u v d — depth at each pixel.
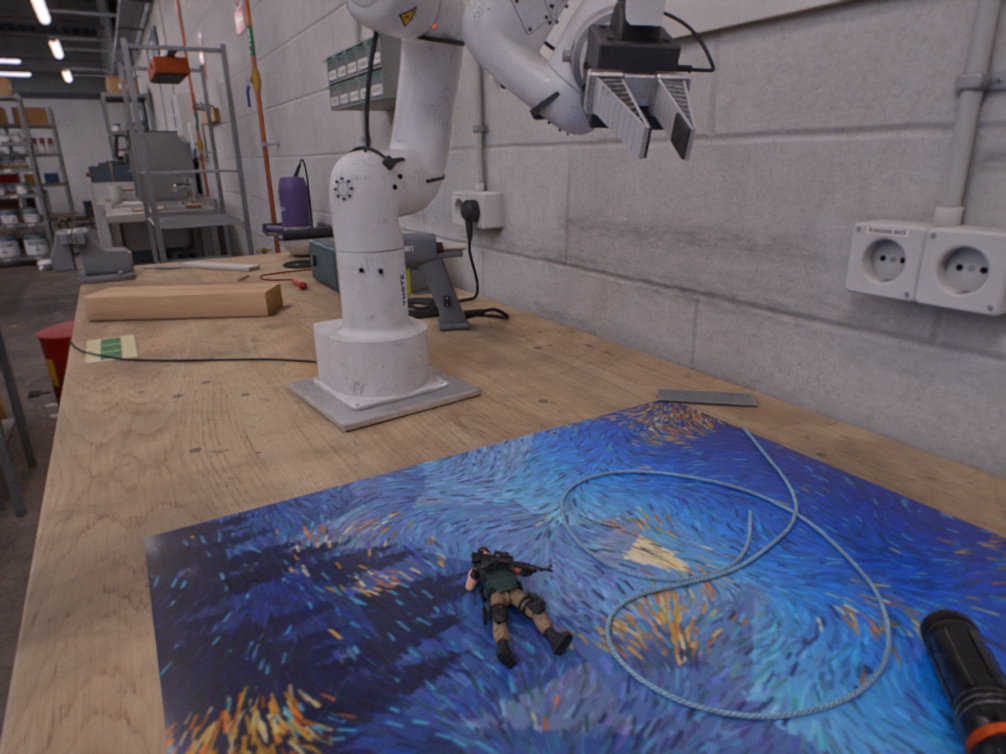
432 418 0.737
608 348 0.984
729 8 0.745
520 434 0.690
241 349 1.025
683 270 0.893
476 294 1.331
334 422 0.724
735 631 0.399
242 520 0.535
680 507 0.539
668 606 0.422
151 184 3.093
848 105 0.659
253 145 3.225
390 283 0.749
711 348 0.874
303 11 2.153
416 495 0.568
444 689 0.361
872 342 0.681
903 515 0.519
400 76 0.794
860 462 0.611
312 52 2.147
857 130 0.656
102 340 1.091
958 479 0.575
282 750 0.326
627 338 1.020
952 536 0.490
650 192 0.921
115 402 0.811
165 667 0.381
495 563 0.432
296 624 0.414
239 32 3.027
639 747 0.323
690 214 0.865
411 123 0.796
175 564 0.479
